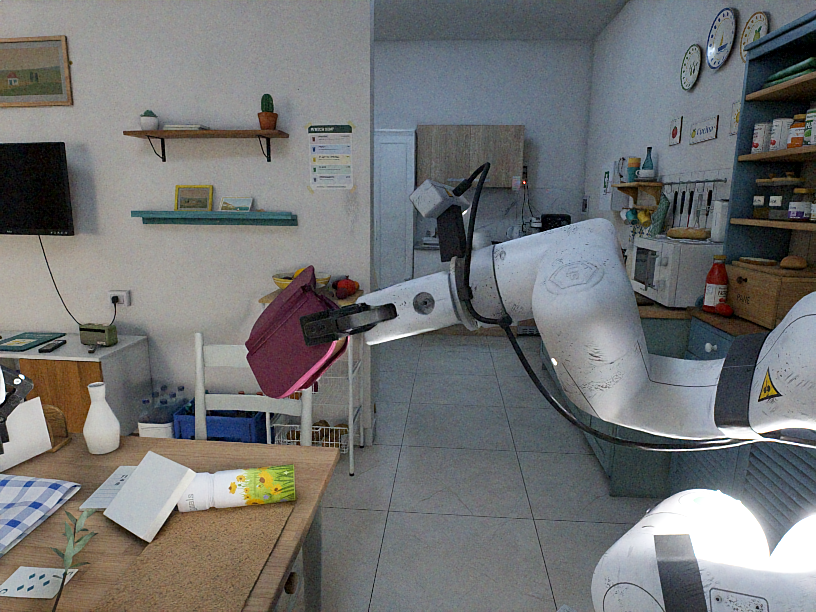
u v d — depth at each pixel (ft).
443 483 7.904
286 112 8.089
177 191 8.415
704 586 1.114
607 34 14.759
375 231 16.039
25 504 2.838
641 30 12.050
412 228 16.093
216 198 8.454
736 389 1.130
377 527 6.816
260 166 8.291
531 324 16.293
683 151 9.735
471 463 8.517
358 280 8.539
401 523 6.908
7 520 2.697
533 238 1.508
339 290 7.583
